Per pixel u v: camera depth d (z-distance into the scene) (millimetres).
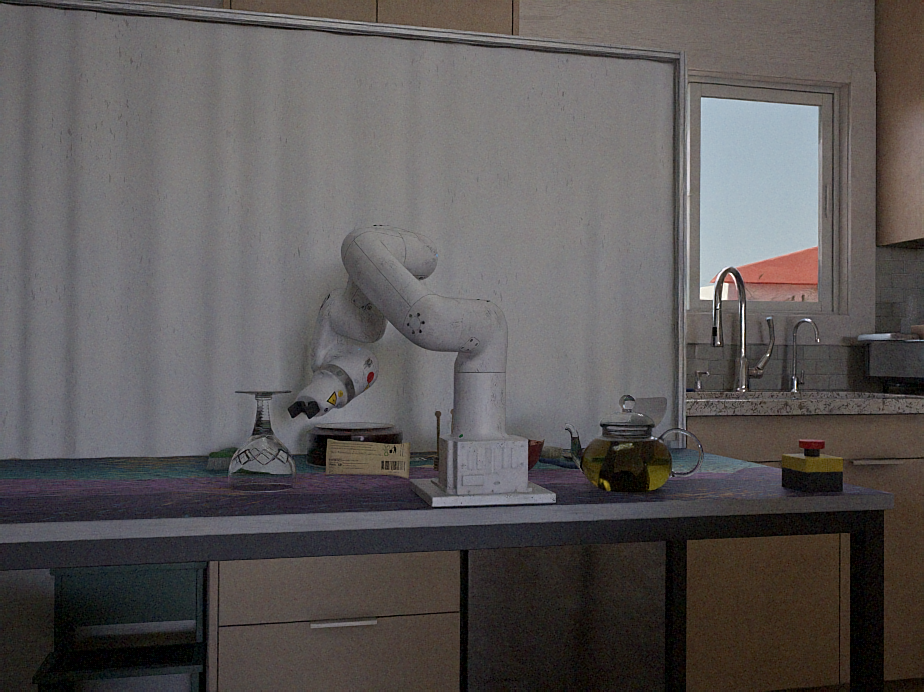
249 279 1898
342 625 2159
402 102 1977
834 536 2496
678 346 2086
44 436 1807
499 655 2271
